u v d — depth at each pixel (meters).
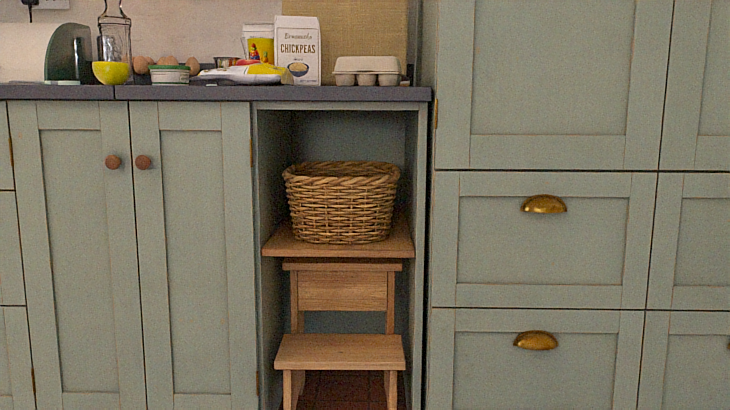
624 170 1.294
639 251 1.300
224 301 1.385
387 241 1.455
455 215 1.295
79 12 1.854
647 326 1.330
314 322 1.993
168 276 1.377
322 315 1.988
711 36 1.227
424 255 1.498
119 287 1.375
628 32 1.229
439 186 1.284
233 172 1.323
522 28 1.231
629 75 1.243
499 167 1.275
